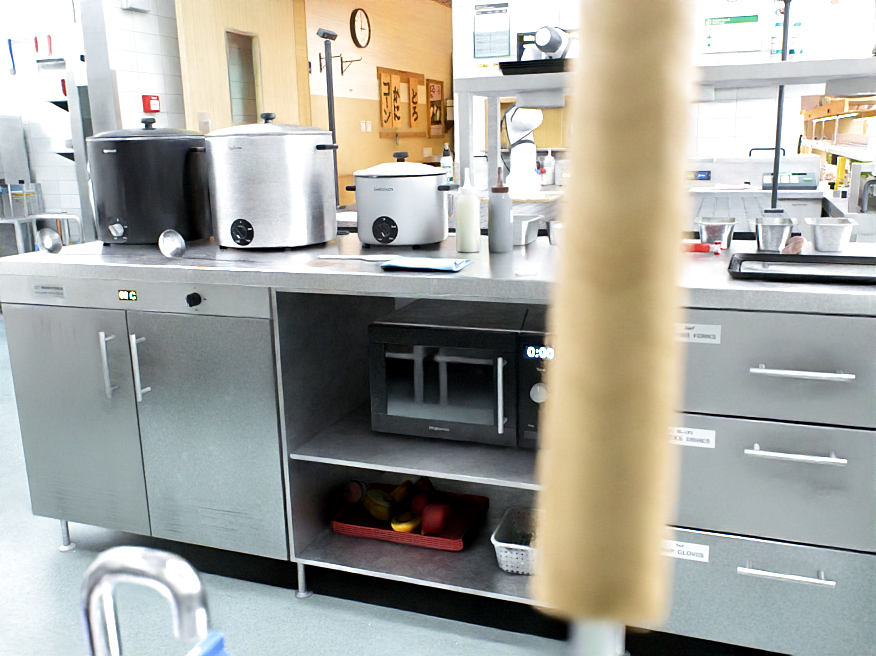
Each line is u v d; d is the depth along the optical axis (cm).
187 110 432.2
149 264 193.5
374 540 206.0
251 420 192.9
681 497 158.9
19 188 553.2
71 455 216.3
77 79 477.7
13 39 570.3
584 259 14.3
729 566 158.6
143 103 420.7
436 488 235.8
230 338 189.8
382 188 205.0
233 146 205.4
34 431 219.2
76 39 475.8
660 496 14.0
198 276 187.7
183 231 226.8
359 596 204.9
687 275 160.6
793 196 377.0
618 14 14.3
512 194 349.3
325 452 193.7
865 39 417.5
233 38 491.5
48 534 241.9
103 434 210.6
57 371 211.4
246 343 188.5
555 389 14.7
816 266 165.0
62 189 584.9
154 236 223.4
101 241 230.4
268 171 205.5
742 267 166.0
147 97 419.1
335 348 212.6
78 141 487.4
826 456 147.7
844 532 149.5
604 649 14.3
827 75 169.0
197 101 435.9
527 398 186.6
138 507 212.0
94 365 206.5
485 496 220.5
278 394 190.4
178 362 196.8
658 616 14.0
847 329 141.8
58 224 579.9
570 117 15.1
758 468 152.4
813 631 155.6
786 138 440.3
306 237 212.7
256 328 186.7
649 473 13.9
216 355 192.3
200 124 439.2
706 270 165.8
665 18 14.2
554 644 183.6
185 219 226.7
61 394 212.7
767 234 188.7
